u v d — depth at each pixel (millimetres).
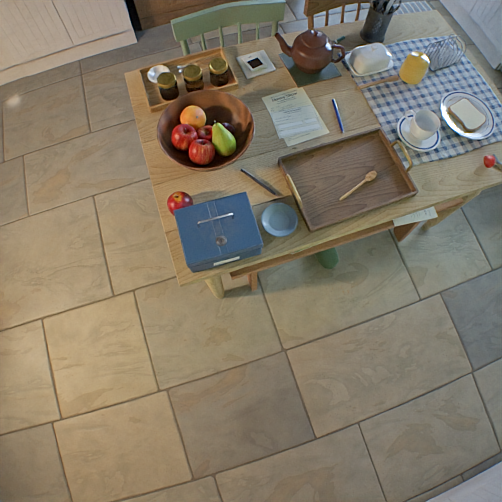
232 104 1064
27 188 1901
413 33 1278
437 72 1210
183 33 1164
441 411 1542
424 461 1471
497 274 1752
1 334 1644
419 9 2378
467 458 1469
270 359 1623
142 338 1650
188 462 1481
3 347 1624
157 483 1446
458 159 1095
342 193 1045
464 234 1823
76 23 1912
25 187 1906
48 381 1578
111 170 1934
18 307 1689
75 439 1498
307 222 994
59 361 1609
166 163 1082
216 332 1662
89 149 1979
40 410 1535
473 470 1450
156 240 1805
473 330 1661
